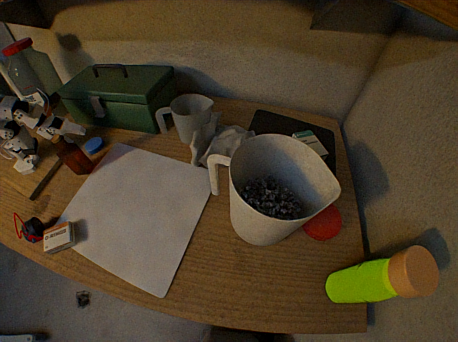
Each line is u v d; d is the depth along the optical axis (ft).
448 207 0.676
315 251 1.190
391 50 1.156
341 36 1.281
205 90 2.001
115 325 2.959
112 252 1.088
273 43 1.470
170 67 1.575
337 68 1.527
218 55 1.644
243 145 0.963
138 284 1.004
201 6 1.274
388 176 1.189
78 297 3.127
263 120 1.846
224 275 1.088
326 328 0.924
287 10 1.213
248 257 1.155
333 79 1.628
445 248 0.649
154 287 1.005
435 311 0.598
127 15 1.346
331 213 1.283
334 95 1.767
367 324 1.019
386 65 1.235
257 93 1.939
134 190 1.343
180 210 1.287
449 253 0.621
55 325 2.721
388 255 1.040
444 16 0.466
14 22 1.022
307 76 1.669
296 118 1.917
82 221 1.174
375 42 1.232
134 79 1.450
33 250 1.015
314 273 1.111
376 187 1.315
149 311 3.203
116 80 1.447
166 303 0.971
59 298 3.034
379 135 1.339
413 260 0.538
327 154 1.537
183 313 0.950
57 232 1.037
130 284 1.006
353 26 1.186
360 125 1.643
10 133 1.006
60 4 1.196
